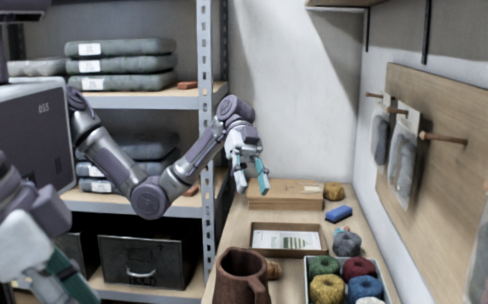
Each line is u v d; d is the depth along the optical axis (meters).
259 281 0.763
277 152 1.743
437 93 0.741
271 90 1.665
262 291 0.740
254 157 0.860
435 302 0.747
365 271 0.985
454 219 0.648
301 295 0.987
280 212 1.459
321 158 1.732
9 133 0.698
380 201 1.231
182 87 1.389
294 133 1.710
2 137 0.679
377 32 1.312
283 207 1.471
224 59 1.639
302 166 1.751
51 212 0.319
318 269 1.000
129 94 1.292
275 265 1.045
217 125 0.927
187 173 0.958
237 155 0.828
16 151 0.721
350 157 1.718
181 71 1.677
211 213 1.356
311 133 1.703
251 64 1.641
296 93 1.659
